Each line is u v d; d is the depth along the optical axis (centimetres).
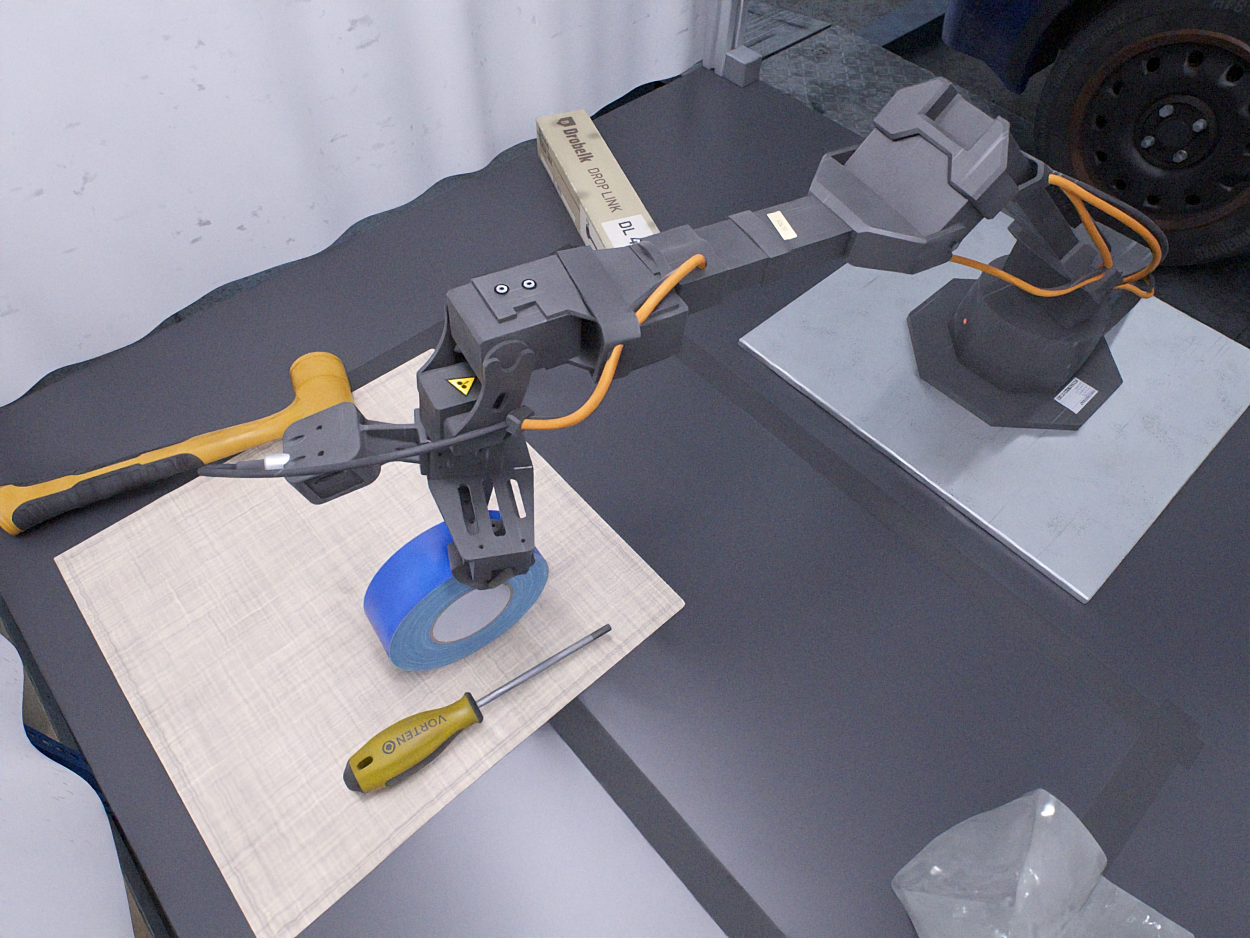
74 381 80.5
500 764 59.9
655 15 107.8
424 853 56.3
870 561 70.7
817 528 72.5
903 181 51.9
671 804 58.6
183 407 78.9
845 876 56.1
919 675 64.7
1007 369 78.2
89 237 74.6
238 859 55.7
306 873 55.3
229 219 84.1
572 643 65.5
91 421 77.7
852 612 67.8
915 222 51.2
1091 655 66.0
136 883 112.6
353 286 89.4
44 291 74.9
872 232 49.0
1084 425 78.9
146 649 64.4
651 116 110.3
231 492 73.2
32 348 78.4
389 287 89.5
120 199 75.4
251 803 57.8
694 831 57.5
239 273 89.2
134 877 113.3
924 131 50.9
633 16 105.5
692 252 46.1
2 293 73.4
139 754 59.8
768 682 64.1
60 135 68.6
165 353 83.0
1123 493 74.3
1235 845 57.9
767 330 85.5
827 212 50.4
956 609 68.2
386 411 79.1
